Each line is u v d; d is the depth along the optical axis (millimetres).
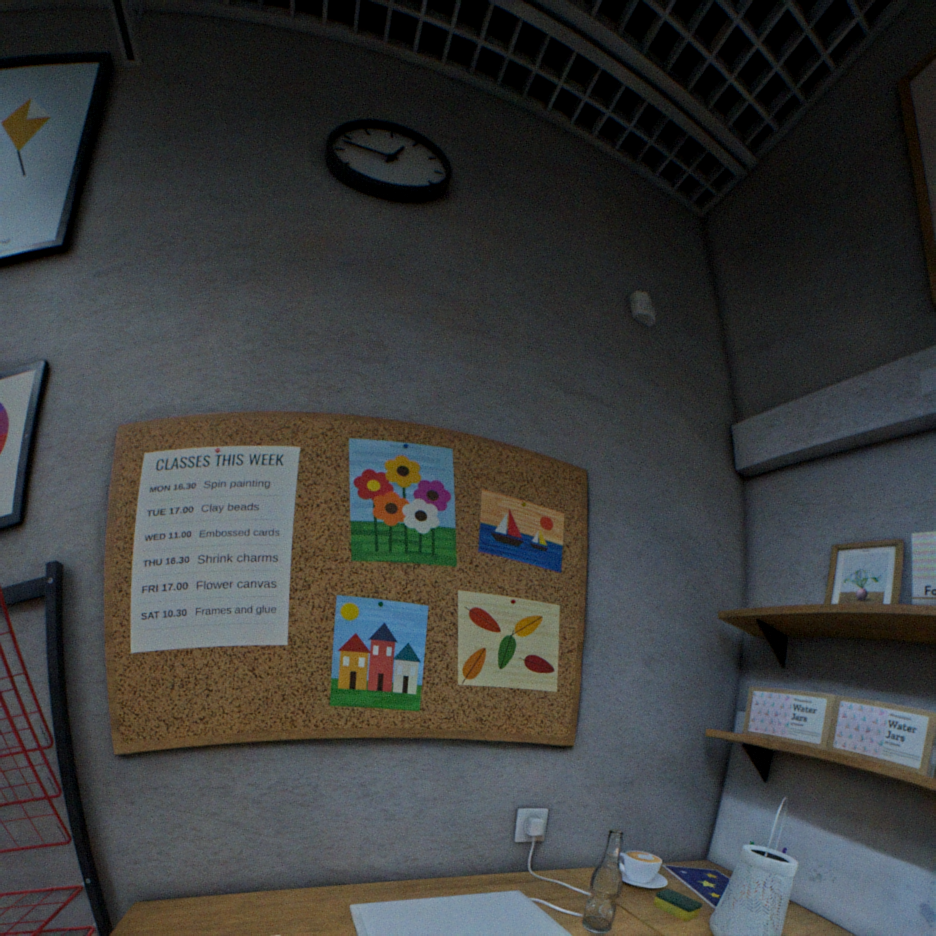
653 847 1129
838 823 747
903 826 575
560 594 750
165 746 699
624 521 711
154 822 768
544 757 927
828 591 581
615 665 869
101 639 593
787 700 710
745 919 614
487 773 910
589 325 426
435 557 668
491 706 826
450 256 297
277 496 550
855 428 294
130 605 569
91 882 736
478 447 572
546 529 678
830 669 683
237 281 270
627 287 344
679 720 975
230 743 734
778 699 732
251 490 533
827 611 530
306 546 608
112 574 533
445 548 663
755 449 561
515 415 557
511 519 657
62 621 541
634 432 598
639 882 960
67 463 403
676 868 1091
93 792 706
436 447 560
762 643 858
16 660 549
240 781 785
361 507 595
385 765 848
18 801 589
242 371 407
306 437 504
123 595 557
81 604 551
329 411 497
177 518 521
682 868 1094
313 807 847
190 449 460
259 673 691
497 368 490
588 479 652
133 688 636
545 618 767
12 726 480
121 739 667
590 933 738
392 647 729
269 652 679
